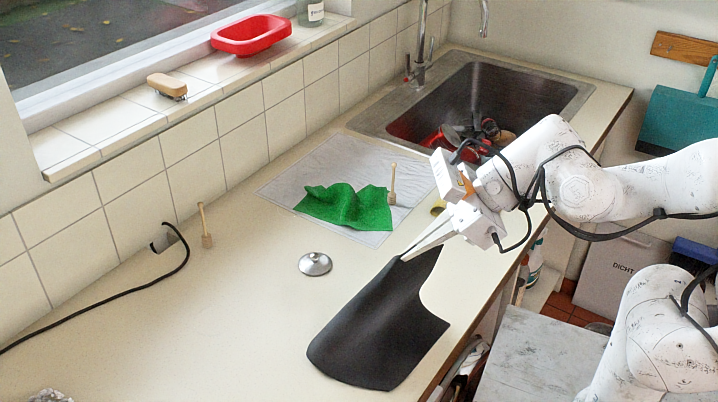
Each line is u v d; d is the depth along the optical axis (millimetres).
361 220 1293
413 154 1516
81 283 1117
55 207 1013
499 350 1054
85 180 1045
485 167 809
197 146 1249
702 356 662
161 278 1142
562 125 753
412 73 1760
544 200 738
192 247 1223
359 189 1390
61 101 1108
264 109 1392
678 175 733
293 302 1101
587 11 1800
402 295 995
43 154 1020
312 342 1000
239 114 1324
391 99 1755
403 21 1801
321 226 1281
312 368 983
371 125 1630
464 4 2018
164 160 1184
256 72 1305
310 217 1304
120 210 1135
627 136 1921
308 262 1177
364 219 1296
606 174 724
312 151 1523
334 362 970
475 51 2053
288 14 1557
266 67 1327
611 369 838
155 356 1000
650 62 1769
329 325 973
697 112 1686
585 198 709
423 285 1139
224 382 959
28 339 1027
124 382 958
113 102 1174
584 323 2246
